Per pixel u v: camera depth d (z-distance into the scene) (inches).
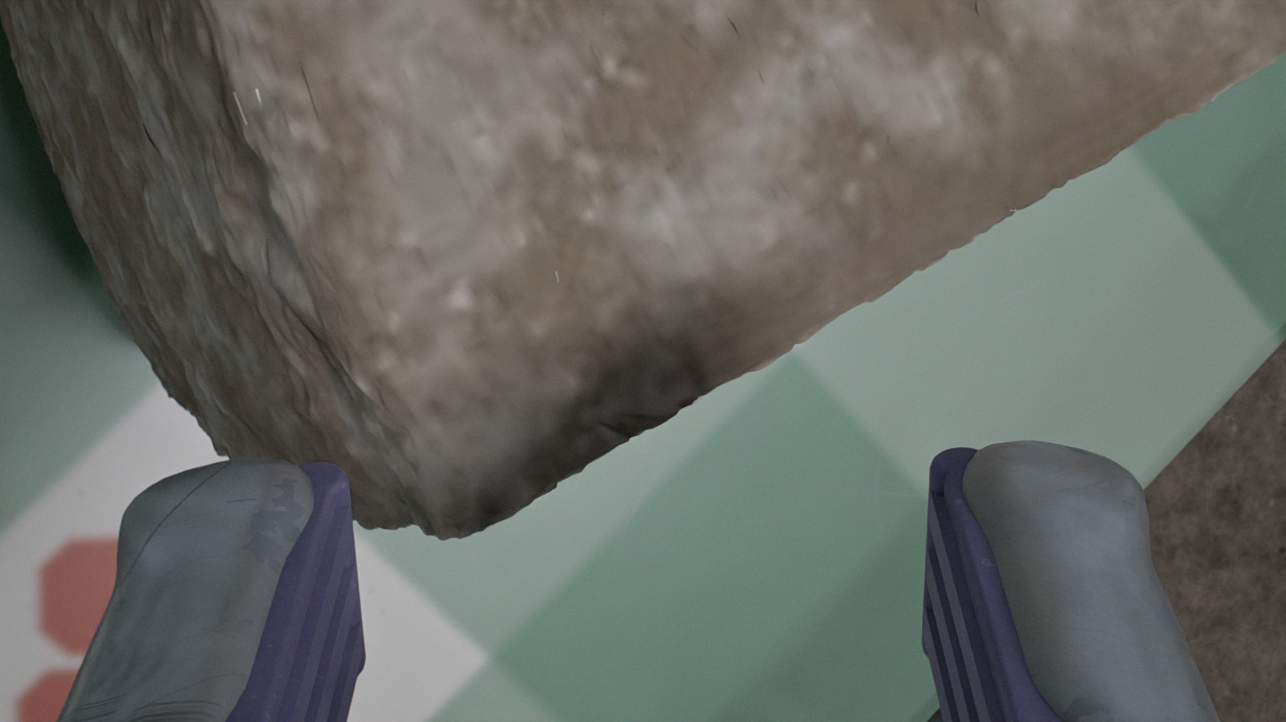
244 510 5.12
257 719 4.53
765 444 12.58
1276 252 13.62
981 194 7.32
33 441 11.11
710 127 7.00
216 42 6.59
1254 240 13.54
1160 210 13.27
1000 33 7.30
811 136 7.12
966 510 5.29
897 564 13.01
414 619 11.99
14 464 11.09
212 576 4.92
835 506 12.80
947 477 5.43
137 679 4.62
